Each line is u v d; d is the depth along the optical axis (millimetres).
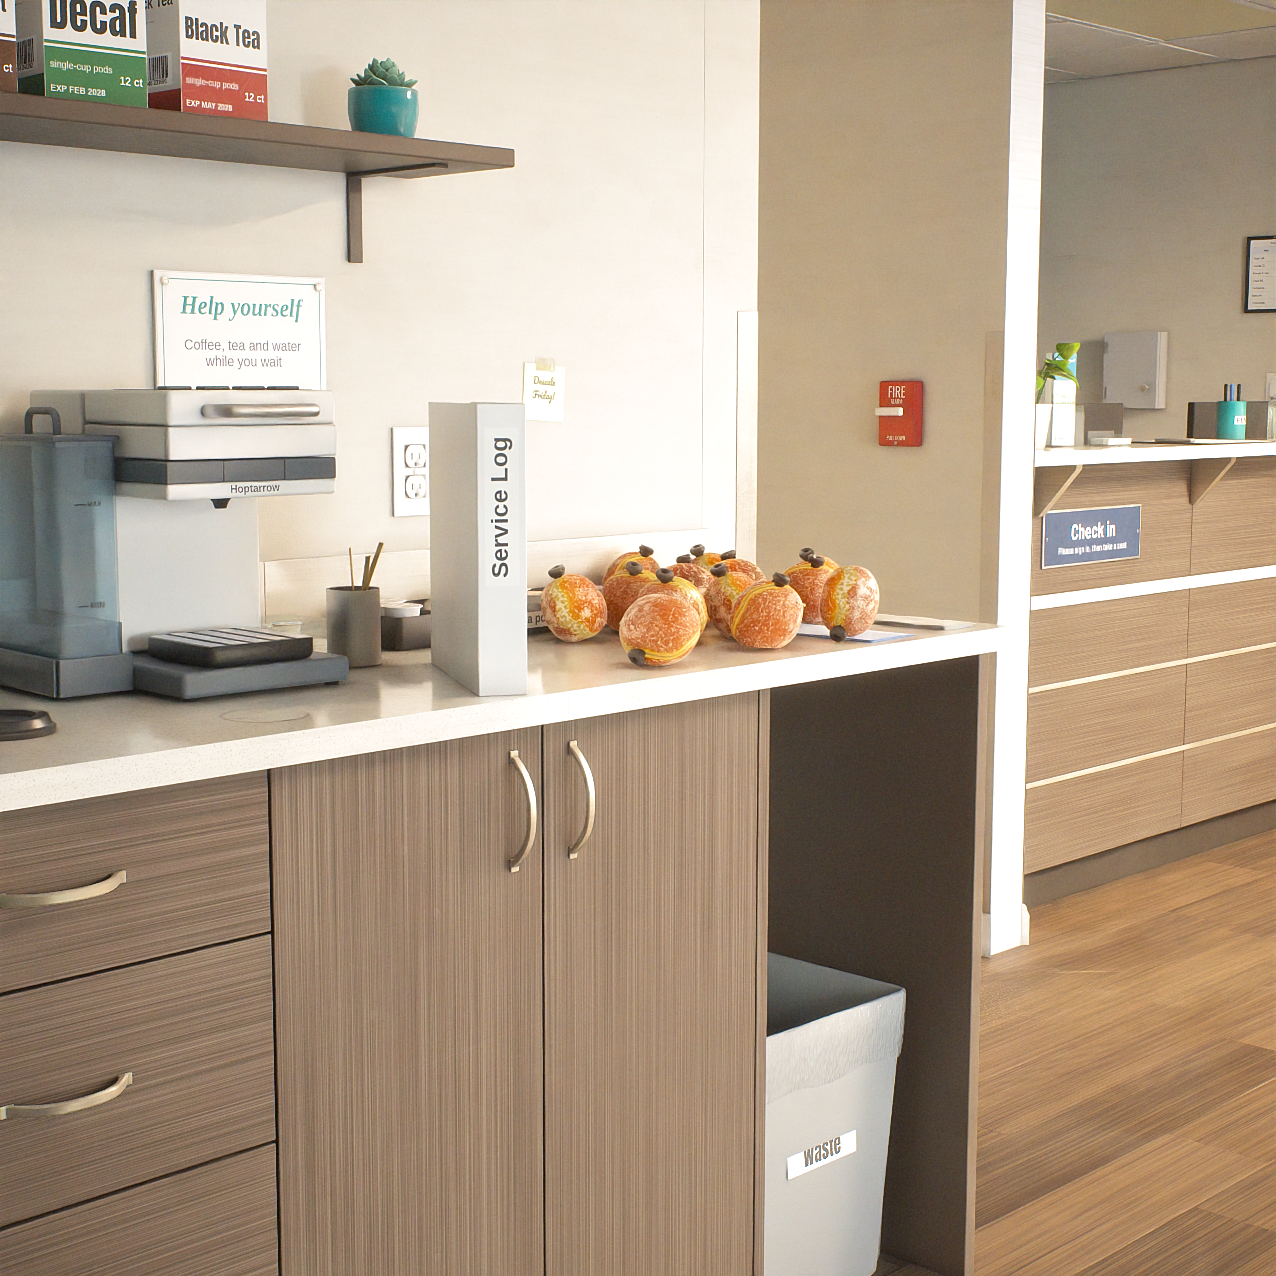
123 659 2030
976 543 4245
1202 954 4331
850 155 4385
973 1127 2724
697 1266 2336
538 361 2736
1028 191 4165
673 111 2877
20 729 1780
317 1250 1931
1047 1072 3586
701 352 2964
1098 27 6989
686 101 2894
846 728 2801
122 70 2079
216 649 2006
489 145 2640
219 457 1996
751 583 2480
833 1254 2690
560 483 2785
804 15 4439
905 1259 2812
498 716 1998
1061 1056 3671
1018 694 4306
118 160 2257
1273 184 7637
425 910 1990
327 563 2484
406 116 2363
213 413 1962
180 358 2328
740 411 3034
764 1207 2415
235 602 2197
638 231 2849
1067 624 4651
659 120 2859
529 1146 2123
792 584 2600
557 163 2728
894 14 4271
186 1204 1819
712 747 2273
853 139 4375
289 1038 1884
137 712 1927
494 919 2057
